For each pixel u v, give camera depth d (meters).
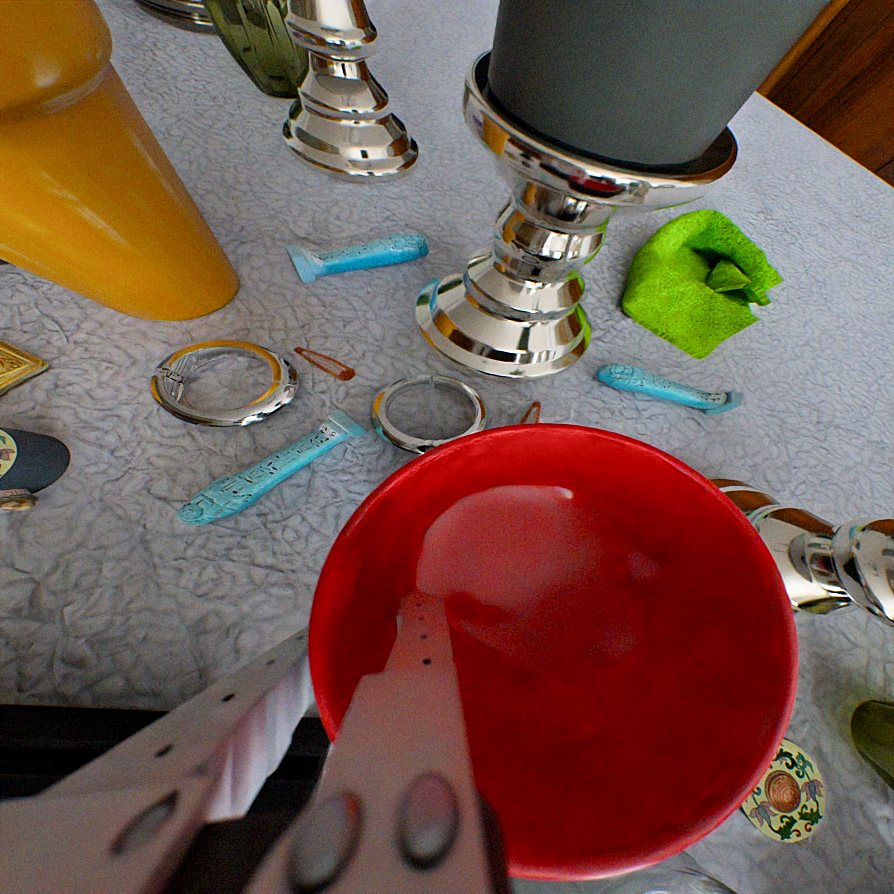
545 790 0.063
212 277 0.141
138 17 0.235
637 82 0.058
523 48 0.061
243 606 0.116
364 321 0.170
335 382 0.155
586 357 0.187
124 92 0.089
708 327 0.201
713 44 0.053
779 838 0.104
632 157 0.070
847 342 0.233
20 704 0.098
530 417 0.166
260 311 0.162
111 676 0.104
